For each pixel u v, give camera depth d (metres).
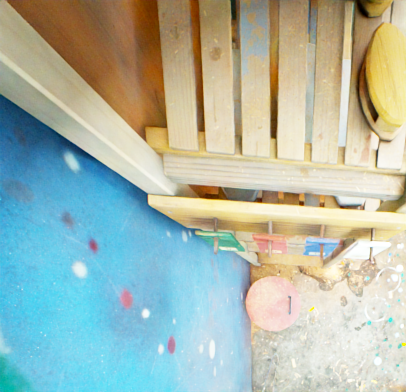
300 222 0.461
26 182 0.241
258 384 1.722
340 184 0.389
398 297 1.660
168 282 0.523
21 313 0.239
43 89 0.189
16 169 0.232
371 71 0.302
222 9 0.309
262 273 1.546
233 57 0.494
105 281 0.346
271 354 1.678
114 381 0.368
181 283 0.584
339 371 1.752
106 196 0.344
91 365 0.325
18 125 0.233
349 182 0.389
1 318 0.223
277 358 1.688
